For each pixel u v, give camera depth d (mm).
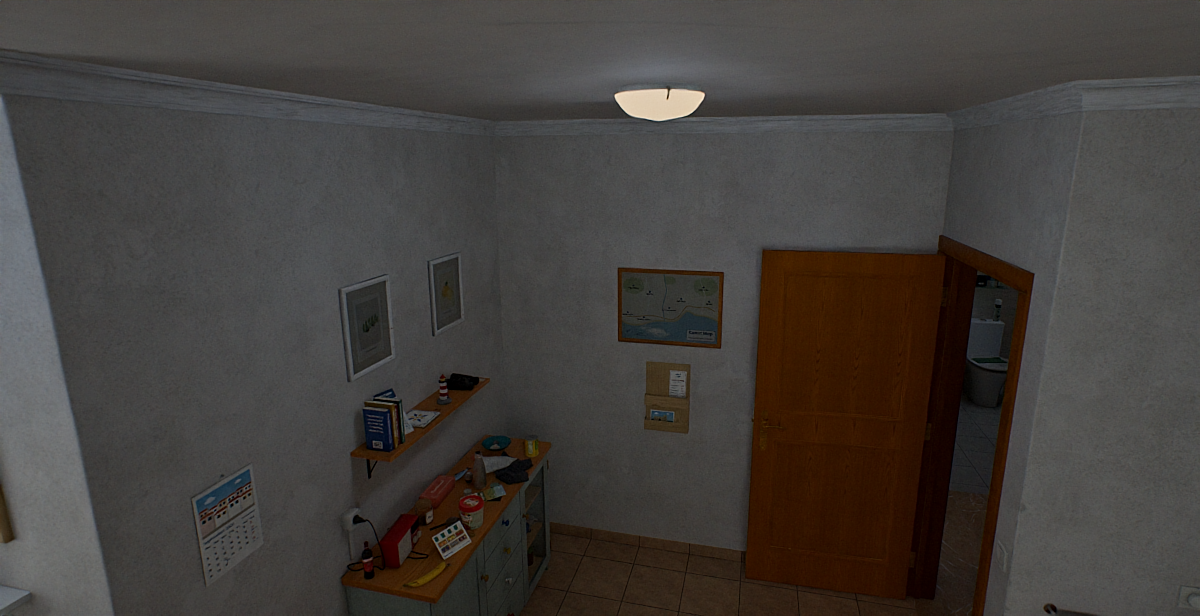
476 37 1056
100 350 1430
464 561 2422
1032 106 2023
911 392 3073
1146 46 1174
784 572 3438
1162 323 1797
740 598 3347
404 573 2333
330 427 2234
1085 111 1735
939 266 2920
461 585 2460
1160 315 1794
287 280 1995
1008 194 2230
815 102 2299
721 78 1613
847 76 1571
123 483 1498
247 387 1854
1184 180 1712
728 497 3595
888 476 3198
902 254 2946
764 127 3097
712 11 877
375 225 2448
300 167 2029
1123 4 850
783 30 1007
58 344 1346
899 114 2888
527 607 3283
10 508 1508
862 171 3039
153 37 1044
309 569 2156
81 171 1374
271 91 1817
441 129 2897
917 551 3290
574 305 3586
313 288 2116
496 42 1103
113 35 1031
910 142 2957
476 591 2603
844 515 3297
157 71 1438
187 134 1621
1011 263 2174
